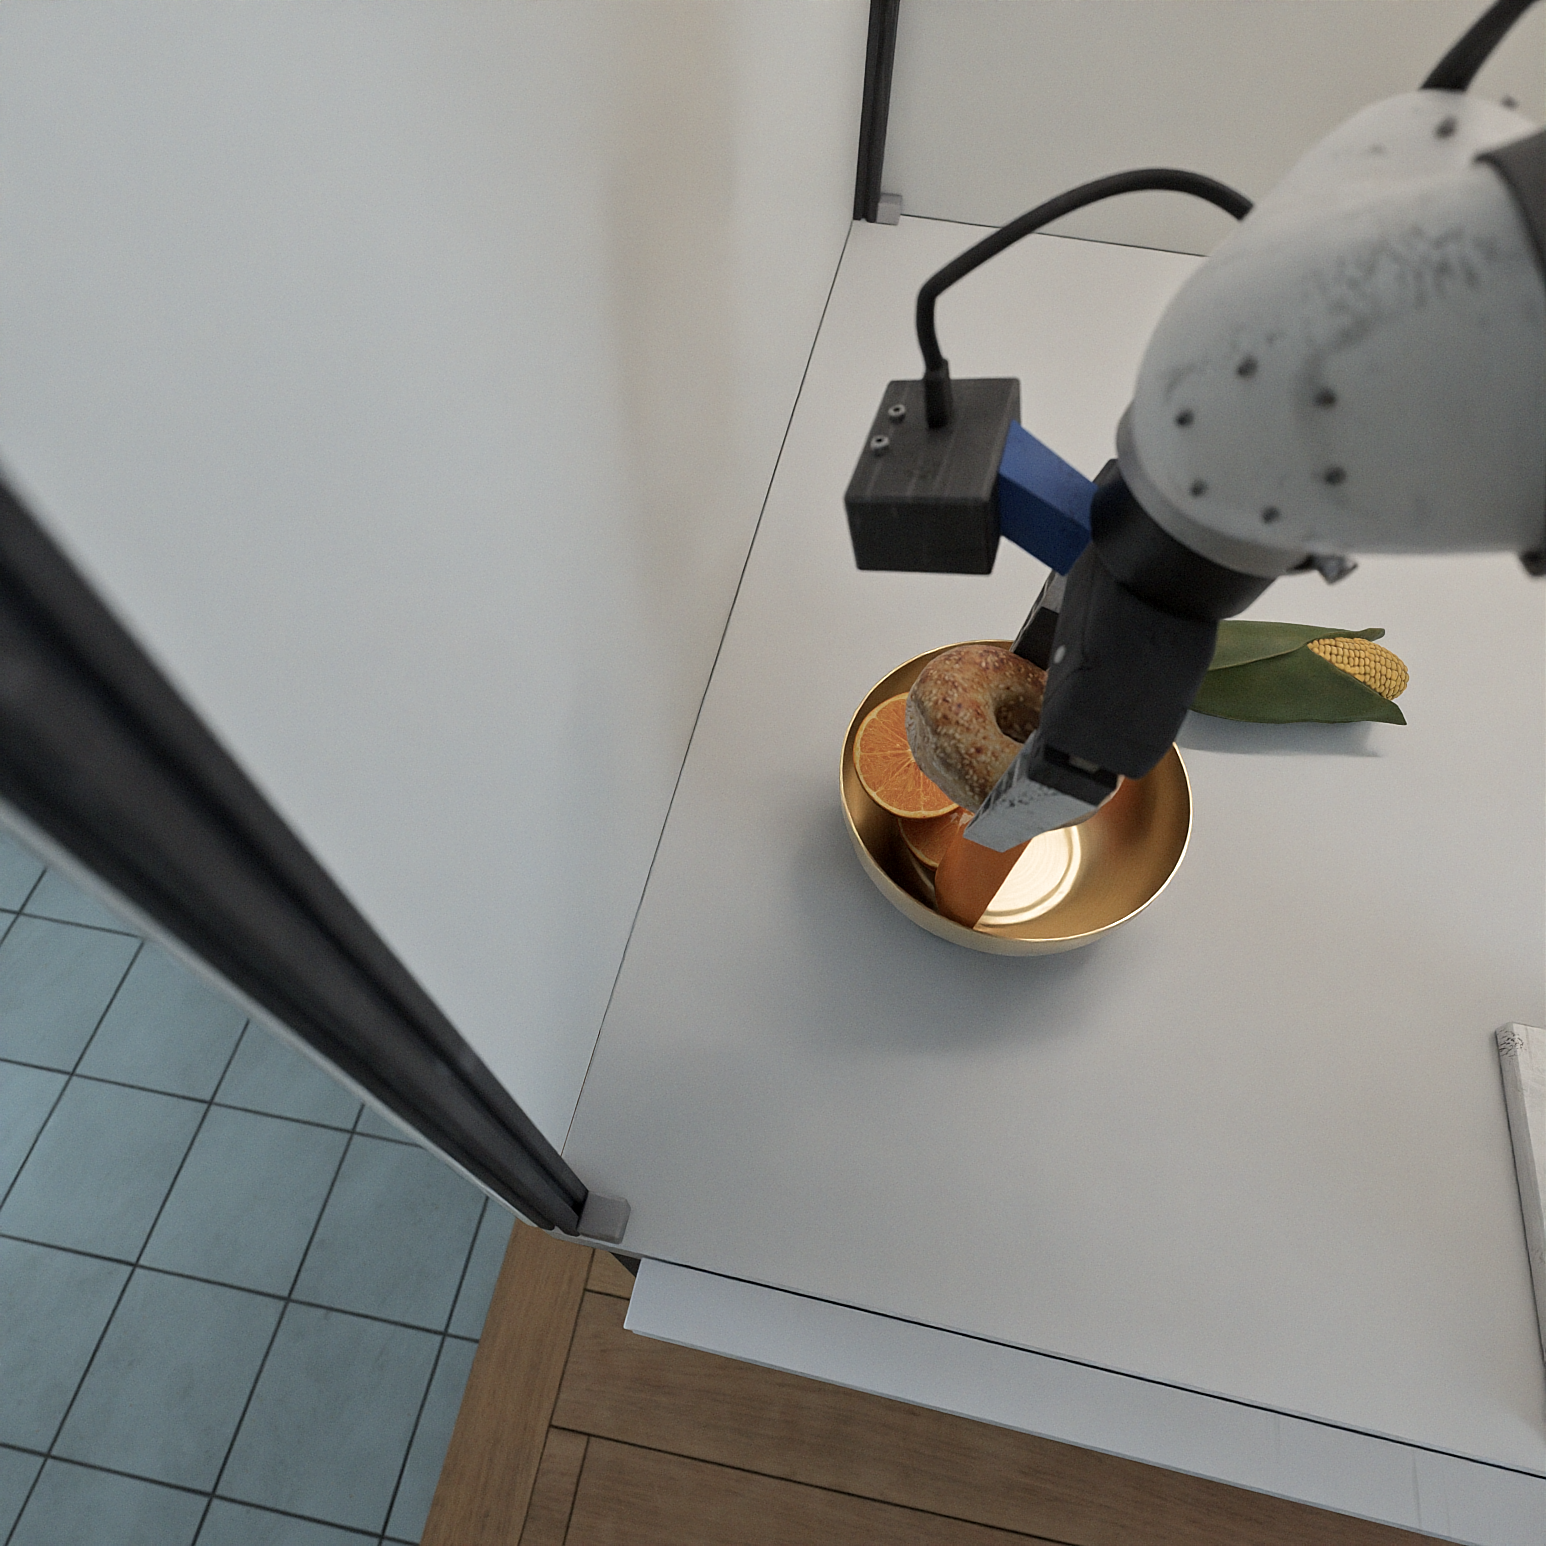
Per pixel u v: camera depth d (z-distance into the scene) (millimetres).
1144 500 301
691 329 442
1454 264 185
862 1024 534
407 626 242
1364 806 605
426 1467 1176
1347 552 232
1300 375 208
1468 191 185
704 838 589
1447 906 573
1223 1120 511
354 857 238
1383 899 574
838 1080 519
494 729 308
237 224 161
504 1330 1247
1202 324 223
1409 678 654
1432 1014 541
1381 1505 433
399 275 210
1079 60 784
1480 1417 447
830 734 627
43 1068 1405
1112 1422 447
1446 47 729
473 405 253
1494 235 180
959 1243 481
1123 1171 498
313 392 189
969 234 898
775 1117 509
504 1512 1154
